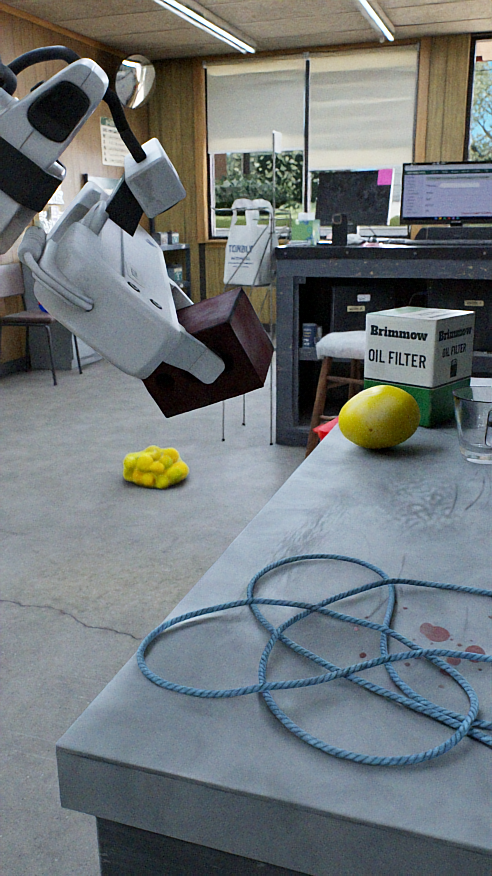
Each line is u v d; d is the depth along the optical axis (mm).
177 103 7577
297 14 5925
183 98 7545
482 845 280
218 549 2747
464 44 6614
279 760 325
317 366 4545
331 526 569
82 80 399
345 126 7149
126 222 454
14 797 1580
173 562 2648
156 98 7634
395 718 351
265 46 7025
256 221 3752
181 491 3335
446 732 341
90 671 2016
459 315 824
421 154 6950
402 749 331
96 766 332
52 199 6175
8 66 445
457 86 6719
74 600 2393
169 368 494
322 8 5760
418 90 6829
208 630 428
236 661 398
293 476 680
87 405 4896
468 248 3437
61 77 397
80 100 402
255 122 7411
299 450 3897
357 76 7002
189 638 420
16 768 1663
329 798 303
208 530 2915
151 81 7080
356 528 565
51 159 410
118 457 3821
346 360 3801
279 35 6602
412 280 4212
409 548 530
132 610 2327
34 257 381
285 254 3719
